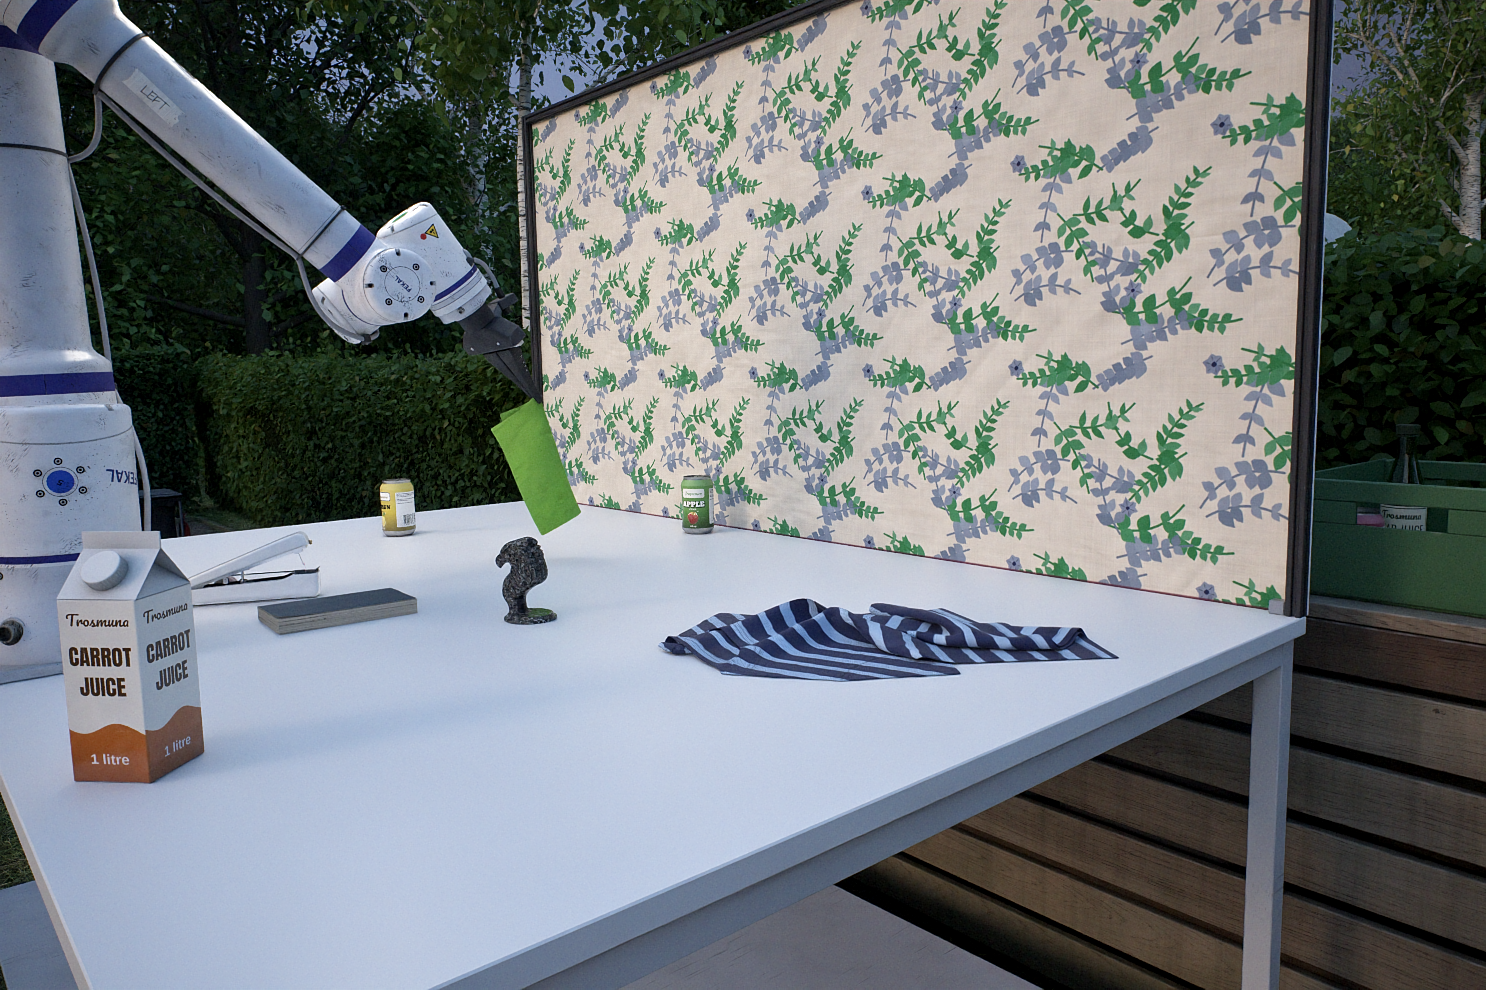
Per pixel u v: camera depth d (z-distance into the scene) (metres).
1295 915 1.505
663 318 2.261
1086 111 1.470
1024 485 1.603
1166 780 1.662
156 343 37.681
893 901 2.327
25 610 1.146
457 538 2.070
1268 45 1.280
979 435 1.659
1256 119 1.298
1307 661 1.459
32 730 0.960
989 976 1.642
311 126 13.753
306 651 1.224
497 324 1.655
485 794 0.793
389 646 1.240
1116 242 1.454
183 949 0.584
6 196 1.272
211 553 1.942
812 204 1.892
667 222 2.220
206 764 0.867
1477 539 1.332
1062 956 1.828
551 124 2.532
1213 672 1.139
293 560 1.850
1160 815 1.658
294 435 7.331
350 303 1.465
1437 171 10.878
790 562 1.741
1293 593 1.301
